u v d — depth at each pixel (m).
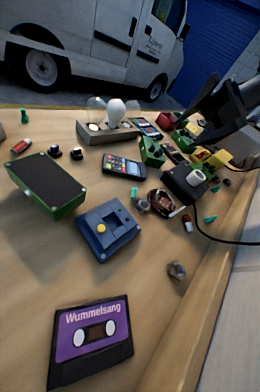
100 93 2.863
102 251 0.209
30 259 0.187
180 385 0.130
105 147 0.396
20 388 0.130
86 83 2.895
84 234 0.217
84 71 2.133
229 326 0.164
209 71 4.159
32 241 0.200
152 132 0.534
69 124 0.396
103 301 0.183
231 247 0.264
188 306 0.206
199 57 4.204
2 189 0.226
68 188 0.211
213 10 3.665
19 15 1.375
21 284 0.170
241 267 0.231
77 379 0.138
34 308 0.162
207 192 0.462
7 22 1.366
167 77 3.380
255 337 0.139
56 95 2.159
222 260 0.244
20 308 0.158
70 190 0.210
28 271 0.179
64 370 0.138
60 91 2.281
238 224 0.319
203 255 0.302
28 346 0.145
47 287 0.177
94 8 1.655
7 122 0.314
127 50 2.263
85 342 0.156
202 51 4.110
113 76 2.486
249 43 3.343
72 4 1.524
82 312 0.169
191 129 0.785
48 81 1.986
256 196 0.435
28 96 1.871
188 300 0.216
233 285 0.209
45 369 0.141
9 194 0.226
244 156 0.688
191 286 0.241
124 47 2.198
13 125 0.315
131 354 0.164
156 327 0.196
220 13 3.599
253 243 0.226
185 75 4.628
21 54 1.593
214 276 0.223
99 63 2.169
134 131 0.456
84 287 0.192
